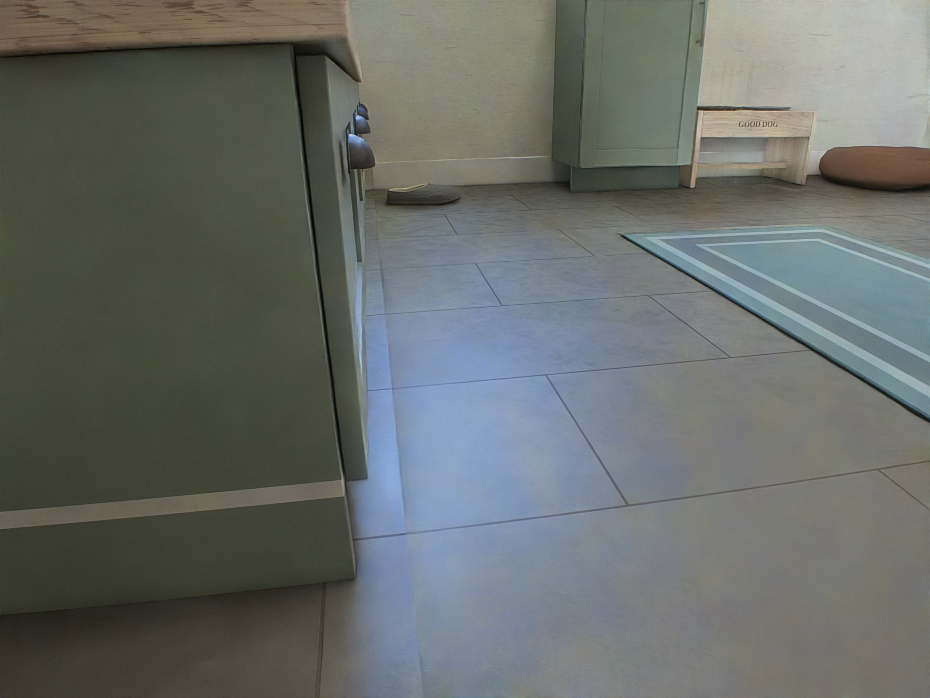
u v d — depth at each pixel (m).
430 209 2.026
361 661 0.433
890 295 1.138
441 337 0.996
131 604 0.481
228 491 0.453
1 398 0.394
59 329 0.382
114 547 0.457
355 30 2.205
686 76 2.118
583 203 2.085
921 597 0.468
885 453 0.659
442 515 0.584
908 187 2.347
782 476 0.627
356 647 0.444
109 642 0.446
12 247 0.356
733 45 2.446
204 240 0.375
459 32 2.266
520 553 0.534
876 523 0.553
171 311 0.390
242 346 0.408
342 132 0.517
